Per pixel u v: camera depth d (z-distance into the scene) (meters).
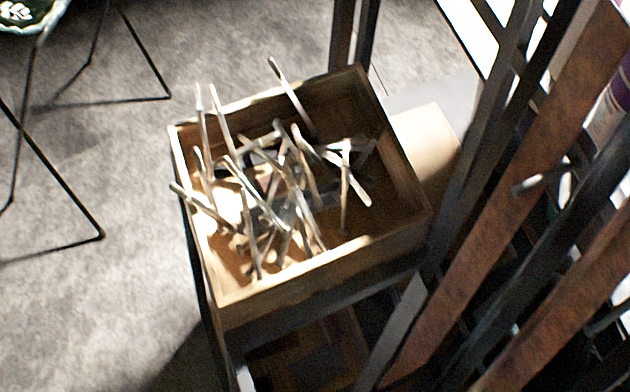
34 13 1.150
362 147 1.050
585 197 0.593
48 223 1.656
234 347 0.891
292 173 1.010
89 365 1.479
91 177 1.740
